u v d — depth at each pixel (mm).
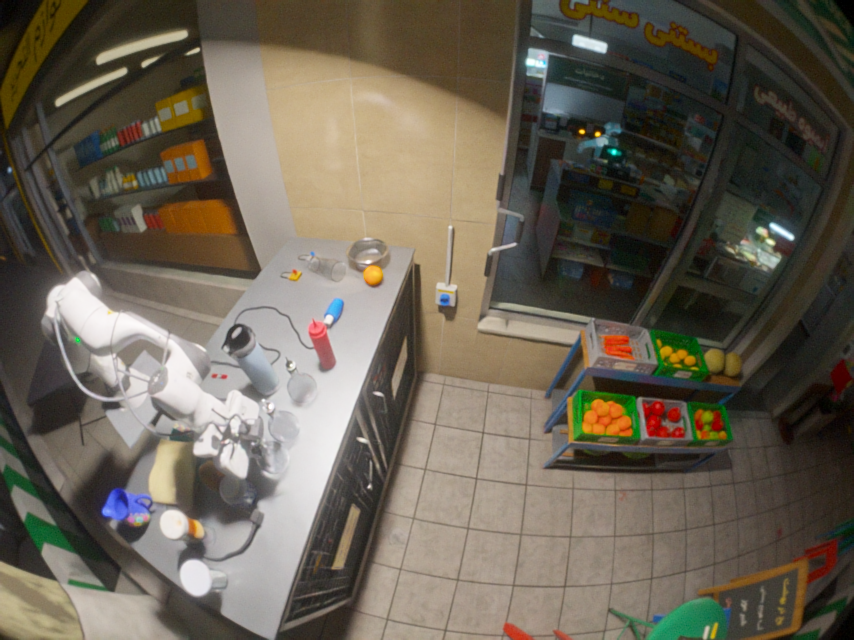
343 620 1129
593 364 1384
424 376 2220
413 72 923
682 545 1211
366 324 1110
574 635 986
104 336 462
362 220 1450
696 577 1014
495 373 2077
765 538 961
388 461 1665
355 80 975
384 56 891
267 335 1074
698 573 1029
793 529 853
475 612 1168
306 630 1060
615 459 1605
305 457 779
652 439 1283
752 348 1333
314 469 758
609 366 1377
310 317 1134
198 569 451
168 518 479
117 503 523
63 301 405
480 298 1640
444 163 1169
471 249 1438
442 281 1615
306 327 1100
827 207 571
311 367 984
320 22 803
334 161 1250
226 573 530
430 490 1674
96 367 700
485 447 1854
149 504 585
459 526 1524
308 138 1185
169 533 456
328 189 1359
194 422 523
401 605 1208
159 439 764
